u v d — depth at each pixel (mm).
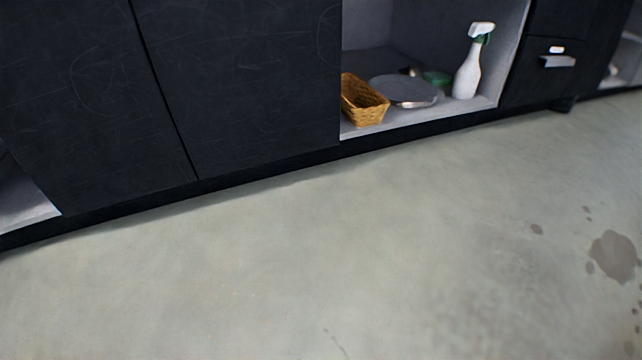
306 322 436
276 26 410
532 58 665
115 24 315
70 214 482
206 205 648
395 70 976
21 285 453
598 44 736
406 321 429
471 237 549
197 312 448
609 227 528
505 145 803
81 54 318
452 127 851
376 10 1097
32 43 270
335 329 426
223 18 373
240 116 497
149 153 474
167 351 392
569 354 341
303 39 440
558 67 738
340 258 529
